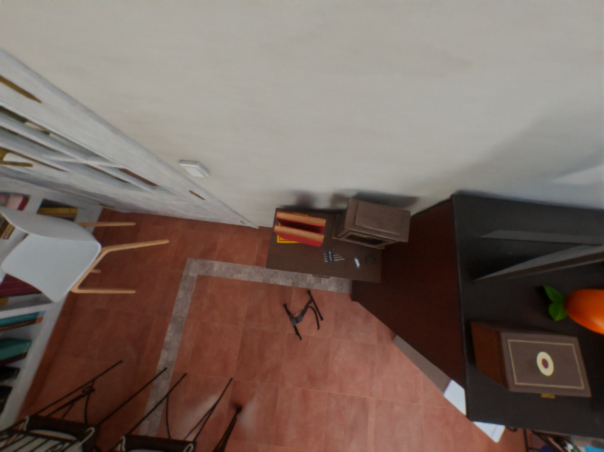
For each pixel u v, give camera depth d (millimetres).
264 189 673
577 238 314
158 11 194
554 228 465
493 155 348
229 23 197
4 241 1082
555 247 453
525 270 318
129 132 419
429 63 211
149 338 1373
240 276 1489
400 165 418
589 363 393
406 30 184
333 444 1237
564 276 436
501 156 348
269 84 260
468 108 260
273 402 1289
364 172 467
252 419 1264
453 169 408
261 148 418
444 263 526
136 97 314
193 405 1278
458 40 187
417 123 296
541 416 369
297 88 261
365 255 771
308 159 440
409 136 326
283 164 477
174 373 1322
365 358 1361
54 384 1296
